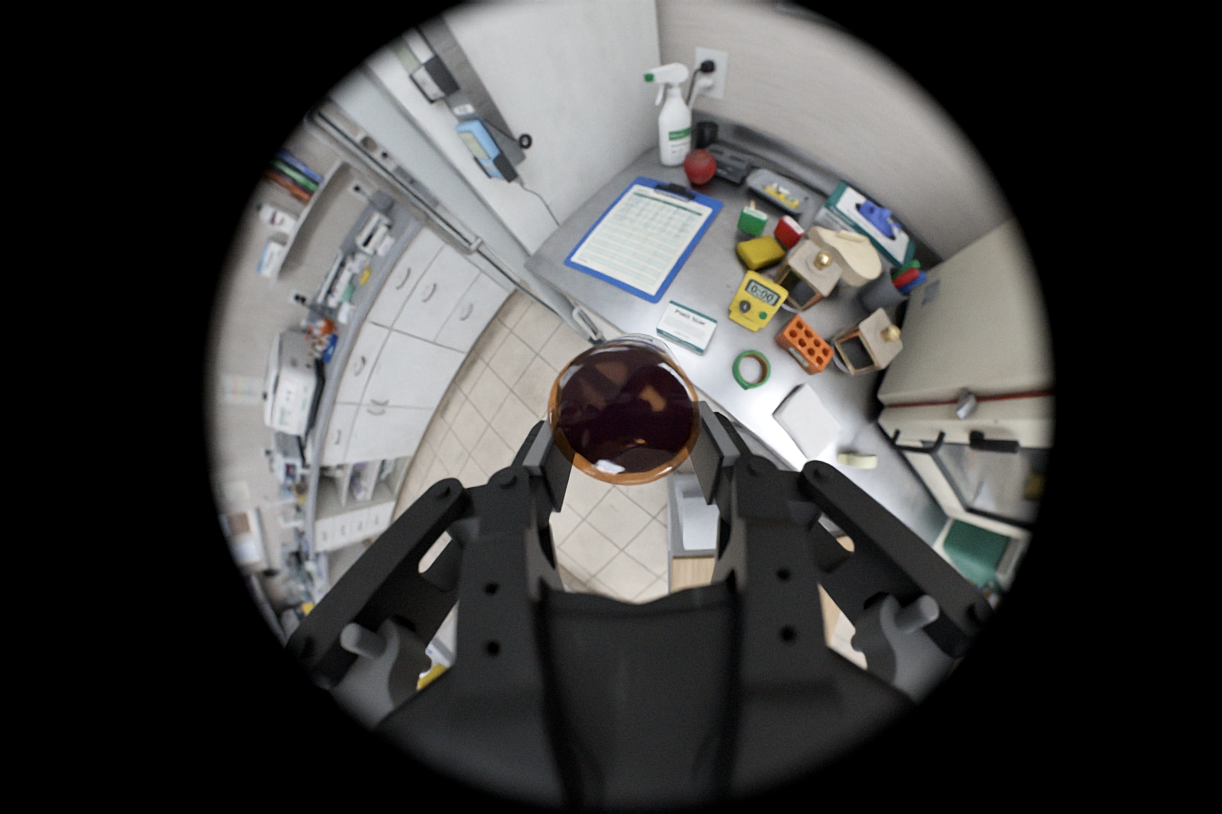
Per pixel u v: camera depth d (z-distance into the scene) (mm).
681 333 351
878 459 308
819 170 328
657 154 444
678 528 549
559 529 1297
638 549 1215
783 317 365
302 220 329
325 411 632
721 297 386
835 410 335
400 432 1198
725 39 160
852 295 343
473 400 1474
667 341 394
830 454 330
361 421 884
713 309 387
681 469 1227
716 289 389
